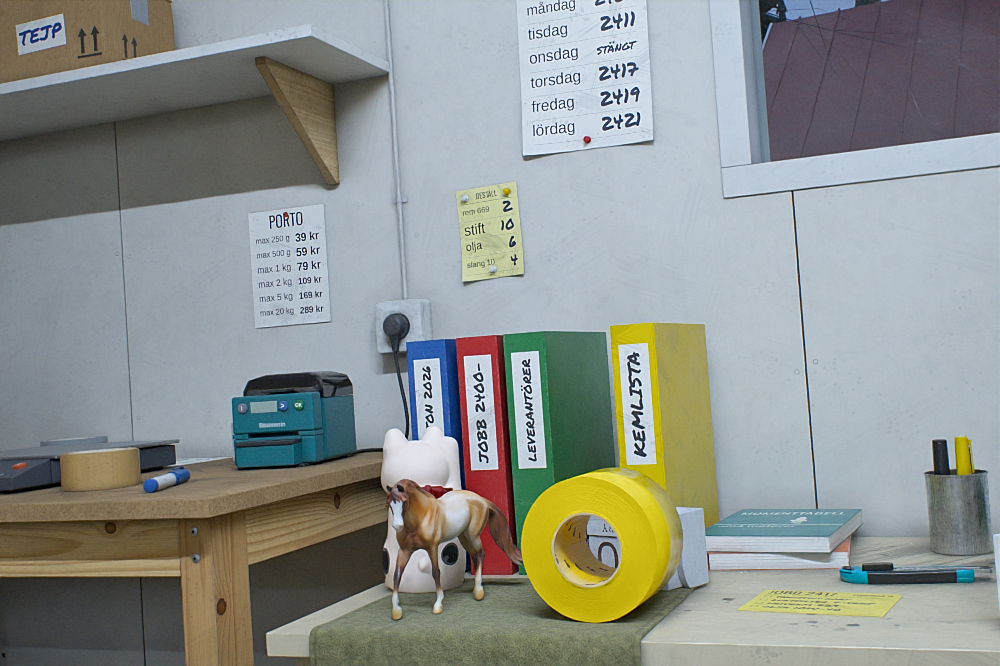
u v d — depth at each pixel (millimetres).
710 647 1089
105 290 2137
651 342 1449
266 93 1996
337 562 1956
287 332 1996
